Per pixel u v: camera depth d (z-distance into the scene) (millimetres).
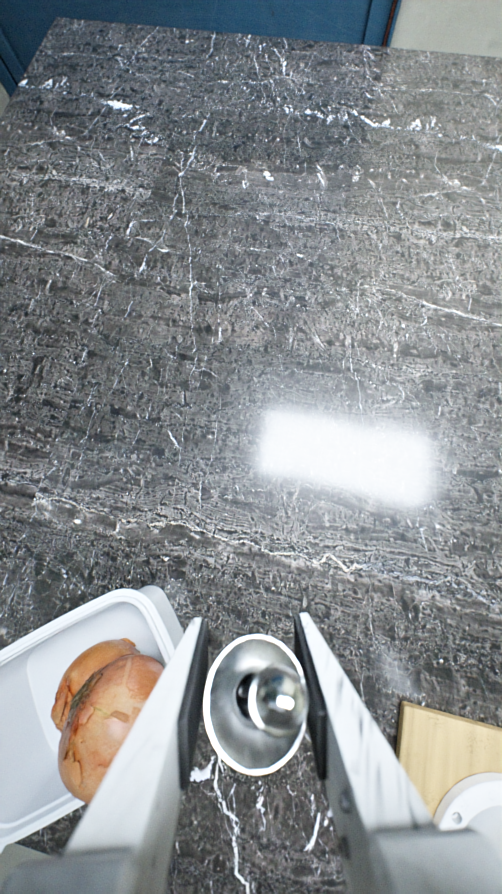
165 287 383
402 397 338
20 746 255
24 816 215
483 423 328
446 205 396
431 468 319
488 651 279
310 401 341
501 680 273
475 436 325
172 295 380
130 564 308
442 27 529
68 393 354
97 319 376
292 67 467
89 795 164
